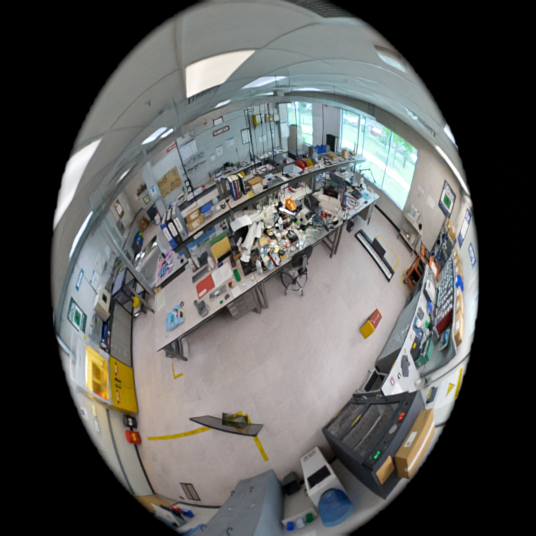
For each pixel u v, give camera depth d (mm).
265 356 2133
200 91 1029
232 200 1812
